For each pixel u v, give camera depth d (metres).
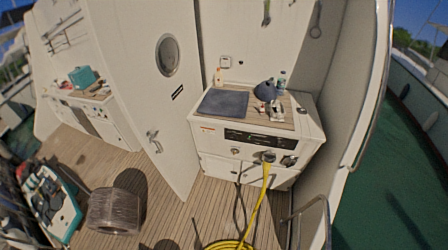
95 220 0.760
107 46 0.422
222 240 1.114
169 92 0.892
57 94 1.572
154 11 0.595
